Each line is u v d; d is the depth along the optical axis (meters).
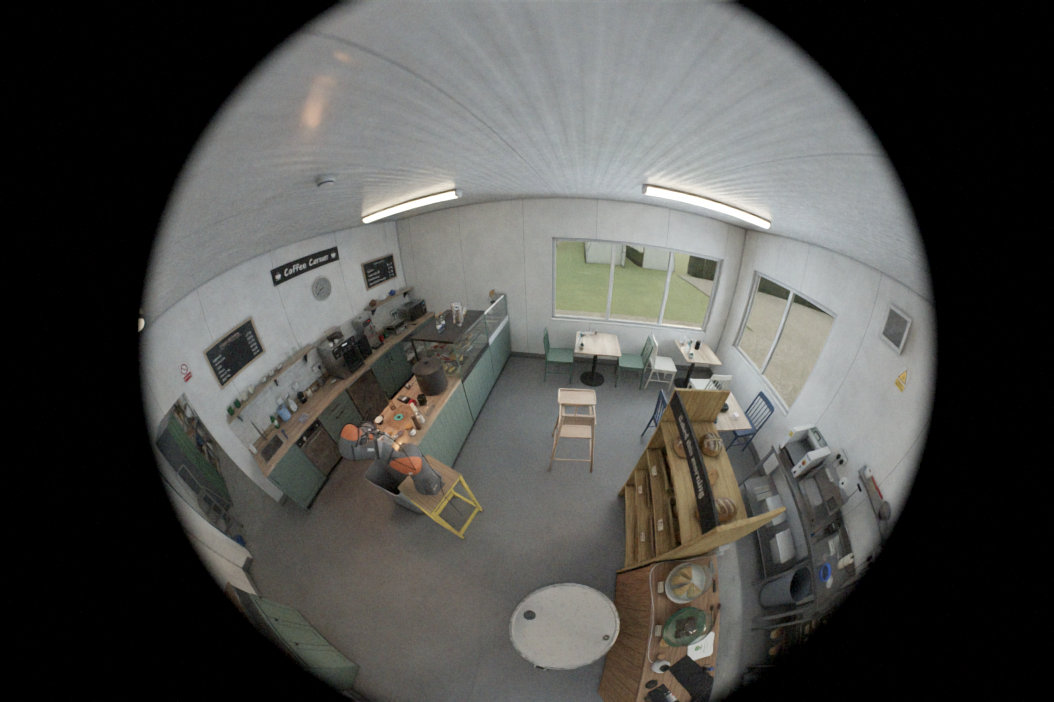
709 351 3.232
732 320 3.114
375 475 1.723
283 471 1.186
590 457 2.349
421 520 1.768
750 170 0.523
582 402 2.360
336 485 1.845
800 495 0.770
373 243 3.102
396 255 3.758
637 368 3.407
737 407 2.082
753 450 2.102
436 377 2.201
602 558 1.479
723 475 0.943
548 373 4.086
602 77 0.273
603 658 0.528
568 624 0.603
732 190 0.927
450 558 1.453
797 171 0.280
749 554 0.983
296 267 1.739
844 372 0.777
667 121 0.427
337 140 0.331
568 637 0.520
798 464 0.952
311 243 1.891
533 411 3.287
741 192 0.884
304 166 0.355
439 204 2.700
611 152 0.876
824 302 1.074
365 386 2.720
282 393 1.664
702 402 1.256
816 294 1.191
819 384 1.138
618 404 3.344
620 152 0.854
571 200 2.946
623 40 0.123
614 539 1.640
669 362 3.492
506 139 0.747
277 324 1.586
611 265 3.410
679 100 0.284
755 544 1.046
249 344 1.157
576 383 3.825
